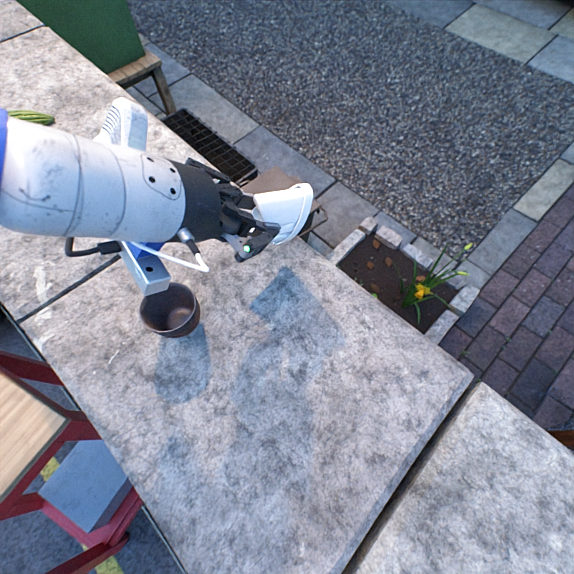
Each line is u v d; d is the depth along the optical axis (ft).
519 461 1.365
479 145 6.561
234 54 7.862
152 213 0.817
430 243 5.559
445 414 1.458
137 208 0.785
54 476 3.323
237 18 8.483
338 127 6.825
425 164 6.357
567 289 5.158
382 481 1.325
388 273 4.946
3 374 1.911
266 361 1.528
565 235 5.602
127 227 0.801
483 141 6.607
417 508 1.290
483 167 6.306
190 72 7.545
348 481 1.323
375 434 1.397
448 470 1.346
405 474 1.487
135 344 1.566
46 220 0.662
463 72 7.547
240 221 1.153
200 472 1.333
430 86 7.359
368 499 1.299
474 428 1.417
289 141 6.645
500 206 5.893
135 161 0.790
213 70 7.599
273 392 1.467
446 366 1.525
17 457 1.701
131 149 0.822
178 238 0.955
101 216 0.732
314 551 1.230
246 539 1.243
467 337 4.804
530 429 1.419
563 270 5.308
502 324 4.895
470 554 1.234
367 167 6.334
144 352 1.549
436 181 6.165
